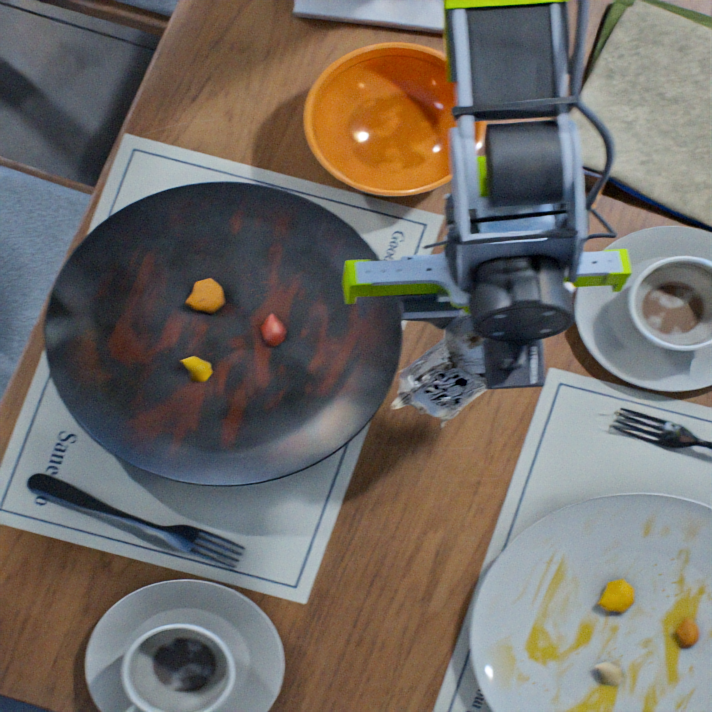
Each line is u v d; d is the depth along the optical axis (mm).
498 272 1033
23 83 2193
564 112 995
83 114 2190
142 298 1406
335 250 1394
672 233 1412
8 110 2190
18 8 2200
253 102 1436
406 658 1400
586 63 1439
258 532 1407
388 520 1409
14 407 1416
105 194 1429
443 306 1174
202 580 1405
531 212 1044
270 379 1401
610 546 1396
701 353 1414
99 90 2192
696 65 1413
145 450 1377
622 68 1412
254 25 1441
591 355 1420
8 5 2201
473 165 991
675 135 1408
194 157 1432
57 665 1399
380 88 1418
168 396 1400
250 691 1389
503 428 1415
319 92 1371
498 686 1376
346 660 1400
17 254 1707
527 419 1415
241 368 1401
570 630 1393
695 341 1389
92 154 2186
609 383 1417
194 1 1443
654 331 1401
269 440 1388
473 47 990
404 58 1389
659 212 1429
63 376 1378
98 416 1379
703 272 1384
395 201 1429
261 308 1405
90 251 1387
